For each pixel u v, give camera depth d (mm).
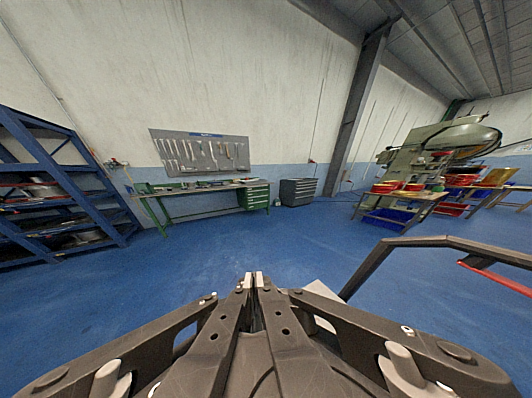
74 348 612
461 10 1674
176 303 803
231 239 1538
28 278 1070
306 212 2362
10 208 944
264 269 1046
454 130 1422
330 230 1643
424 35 2153
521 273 899
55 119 1175
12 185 971
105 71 1173
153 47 1228
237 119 1832
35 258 1154
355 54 2157
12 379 525
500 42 2157
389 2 1593
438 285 840
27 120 891
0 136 1095
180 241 1547
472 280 863
